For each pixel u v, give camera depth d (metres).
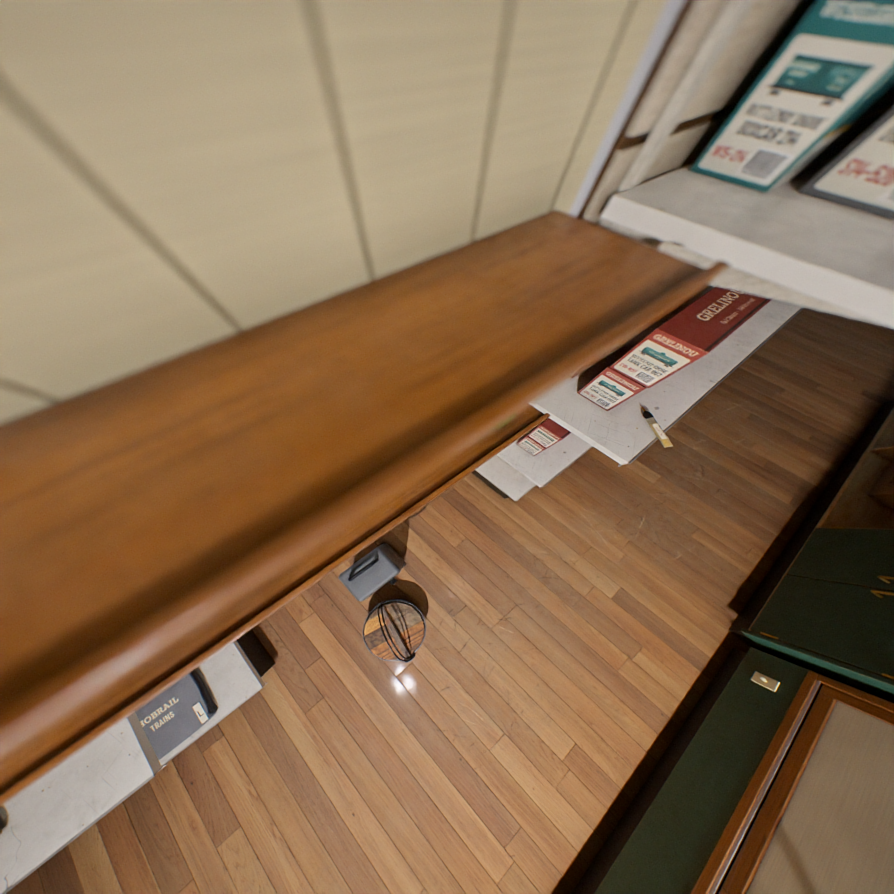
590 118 0.184
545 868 0.836
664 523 1.340
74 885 0.800
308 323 0.163
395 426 0.131
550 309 0.175
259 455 0.122
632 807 0.890
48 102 0.075
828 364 1.882
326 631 1.102
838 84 0.207
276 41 0.088
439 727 0.978
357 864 0.831
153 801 0.879
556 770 0.935
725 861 0.673
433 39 0.109
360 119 0.116
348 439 0.127
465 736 0.968
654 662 1.081
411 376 0.146
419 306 0.173
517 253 0.204
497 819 0.880
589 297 0.181
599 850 0.853
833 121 0.218
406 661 0.980
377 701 1.006
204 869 0.819
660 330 0.395
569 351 0.157
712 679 1.058
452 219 0.185
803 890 0.589
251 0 0.080
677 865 0.712
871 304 0.202
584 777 0.929
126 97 0.081
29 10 0.065
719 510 1.378
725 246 0.230
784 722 0.810
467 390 0.142
